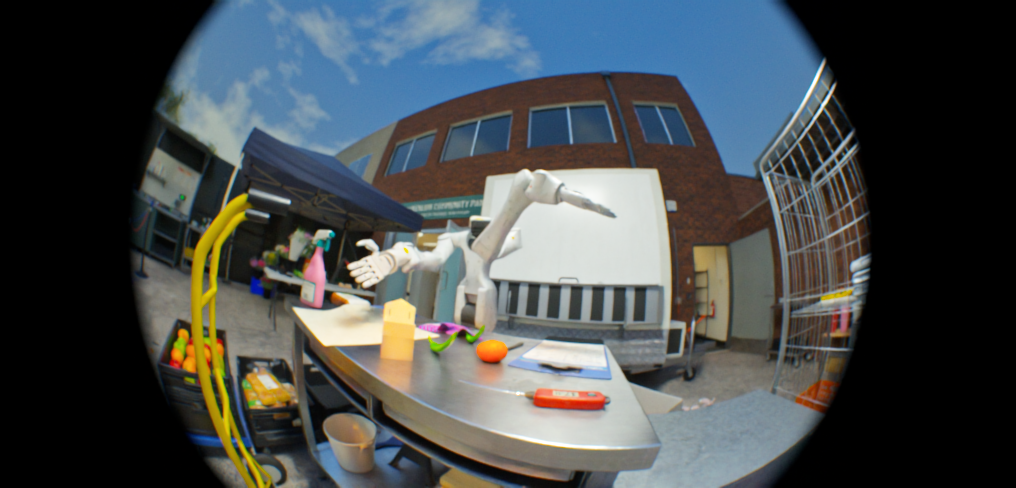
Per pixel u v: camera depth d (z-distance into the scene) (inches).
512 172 186.50
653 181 75.14
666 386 61.31
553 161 174.77
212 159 48.14
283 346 49.86
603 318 64.85
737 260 89.61
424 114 277.33
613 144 158.70
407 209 128.47
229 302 48.16
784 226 46.45
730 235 100.61
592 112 180.66
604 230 78.40
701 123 128.40
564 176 91.20
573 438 5.99
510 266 88.36
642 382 72.27
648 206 73.75
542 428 6.99
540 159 179.92
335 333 14.24
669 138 142.49
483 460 8.83
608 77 178.44
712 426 9.45
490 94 235.89
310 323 13.91
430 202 210.60
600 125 173.40
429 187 219.56
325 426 15.20
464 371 13.81
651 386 65.54
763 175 17.61
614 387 11.04
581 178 87.99
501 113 218.86
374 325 21.46
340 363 10.93
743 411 7.95
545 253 84.64
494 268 90.64
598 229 79.42
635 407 7.75
